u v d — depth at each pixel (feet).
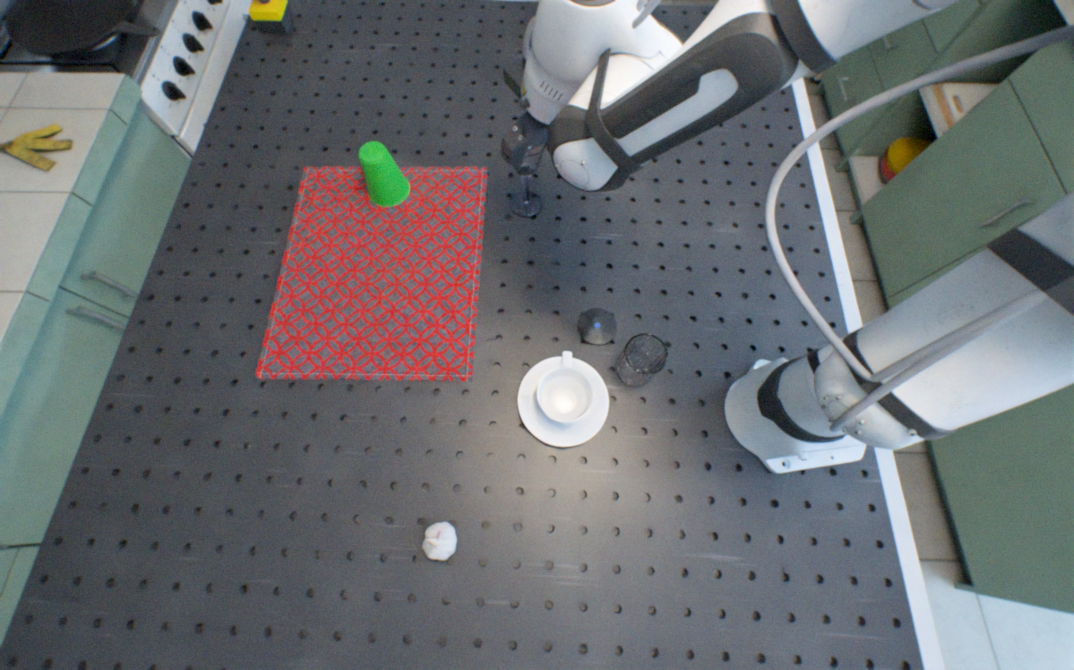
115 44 3.237
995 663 4.251
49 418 2.648
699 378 2.493
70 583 2.138
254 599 2.113
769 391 2.044
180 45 3.514
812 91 6.867
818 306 2.649
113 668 2.018
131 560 2.173
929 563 4.555
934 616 4.389
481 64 3.363
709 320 2.618
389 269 2.726
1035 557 3.708
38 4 3.188
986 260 1.088
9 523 2.451
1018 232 1.017
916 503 4.759
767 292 2.682
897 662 2.020
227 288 2.697
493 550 2.186
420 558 2.209
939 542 4.624
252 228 2.861
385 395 2.461
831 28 0.911
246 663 2.023
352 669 2.014
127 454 2.351
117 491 2.285
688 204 2.909
